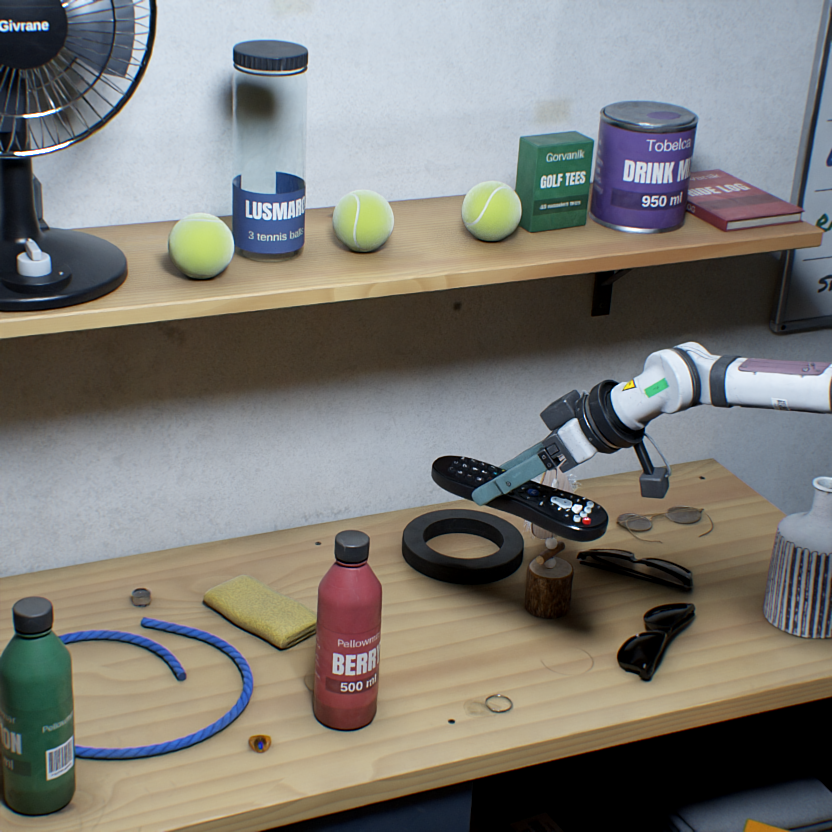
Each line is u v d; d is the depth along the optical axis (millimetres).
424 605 1947
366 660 1688
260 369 1989
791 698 1852
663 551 2091
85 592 1937
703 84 2077
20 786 1566
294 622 1860
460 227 1886
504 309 2096
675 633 1921
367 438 2093
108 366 1907
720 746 2116
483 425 2158
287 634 1842
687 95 2074
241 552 2035
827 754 2142
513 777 2117
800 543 1891
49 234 1687
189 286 1679
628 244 1861
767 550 2107
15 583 1948
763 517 2185
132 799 1609
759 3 2061
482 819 2042
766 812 2006
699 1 2025
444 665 1837
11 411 1882
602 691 1809
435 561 1995
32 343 1858
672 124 1850
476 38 1924
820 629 1922
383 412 2086
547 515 1685
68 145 1608
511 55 1952
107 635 1845
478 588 1987
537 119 2001
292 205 1729
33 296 1593
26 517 1945
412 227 1878
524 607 1954
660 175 1868
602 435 1621
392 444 2112
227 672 1805
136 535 2015
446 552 2060
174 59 1790
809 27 2106
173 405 1962
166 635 1864
